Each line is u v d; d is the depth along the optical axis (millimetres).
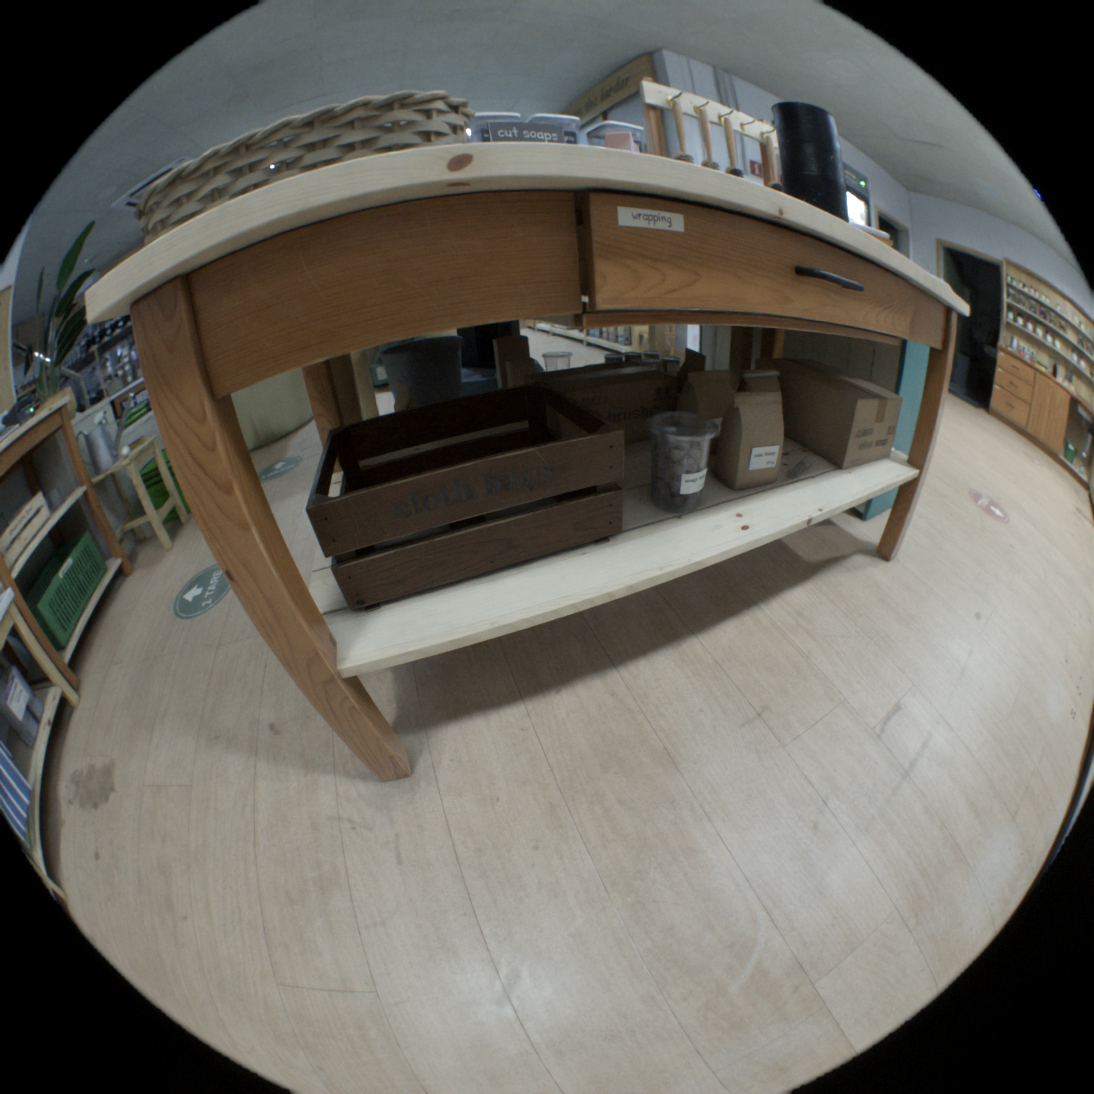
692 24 797
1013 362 1827
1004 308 1731
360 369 1377
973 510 1067
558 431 821
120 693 677
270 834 483
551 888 447
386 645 473
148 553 1295
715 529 613
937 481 1273
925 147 956
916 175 1670
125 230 1639
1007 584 714
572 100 2411
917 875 278
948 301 423
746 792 529
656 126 674
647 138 713
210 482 276
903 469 751
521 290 304
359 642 478
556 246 290
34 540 560
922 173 1523
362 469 705
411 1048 193
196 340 220
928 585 810
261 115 1306
